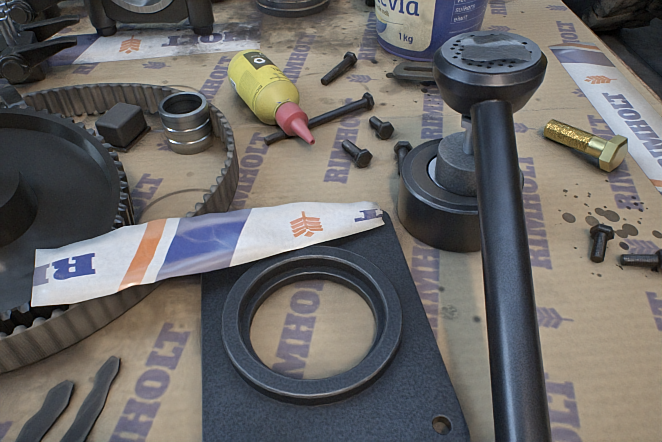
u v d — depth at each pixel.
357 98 0.485
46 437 0.261
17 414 0.270
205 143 0.427
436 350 0.283
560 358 0.287
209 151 0.430
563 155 0.417
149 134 0.449
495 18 0.604
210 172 0.410
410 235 0.357
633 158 0.413
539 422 0.205
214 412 0.260
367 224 0.343
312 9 0.615
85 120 0.466
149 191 0.395
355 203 0.347
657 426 0.259
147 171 0.412
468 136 0.319
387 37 0.537
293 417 0.258
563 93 0.484
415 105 0.474
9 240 0.312
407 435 0.251
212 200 0.351
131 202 0.351
